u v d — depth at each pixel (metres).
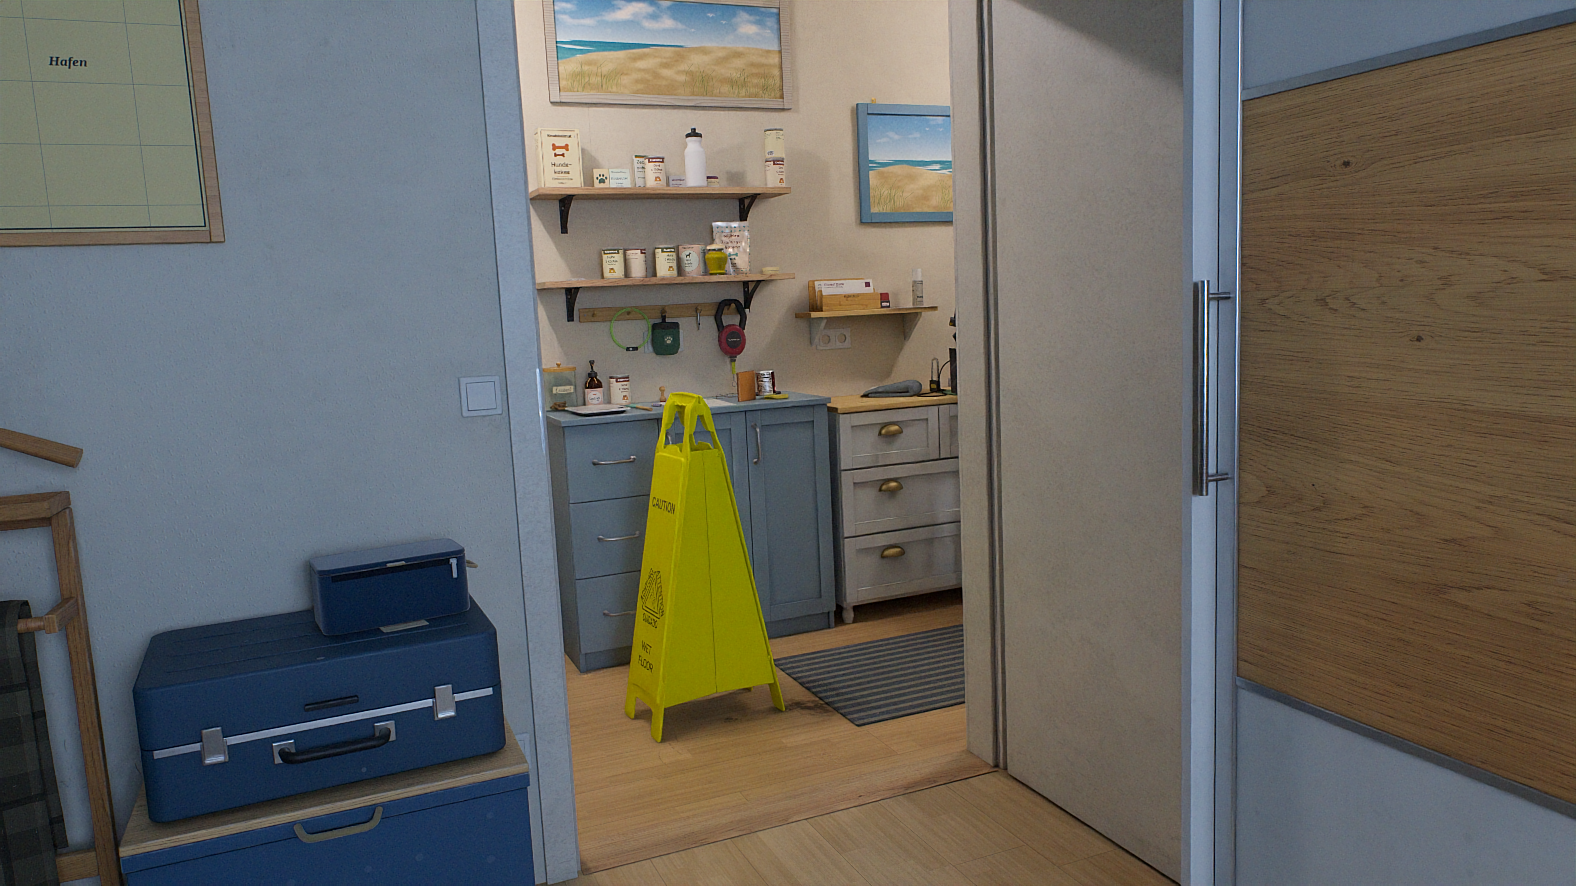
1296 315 1.248
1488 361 1.049
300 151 1.997
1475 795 1.103
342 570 1.843
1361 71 1.140
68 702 1.940
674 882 2.305
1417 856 1.171
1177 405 2.068
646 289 4.002
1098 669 2.362
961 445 2.781
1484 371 1.053
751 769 2.844
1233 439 1.344
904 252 4.415
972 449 2.735
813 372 4.308
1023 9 2.381
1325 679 1.259
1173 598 2.128
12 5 1.793
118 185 1.879
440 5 2.066
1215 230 1.335
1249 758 1.378
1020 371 2.519
